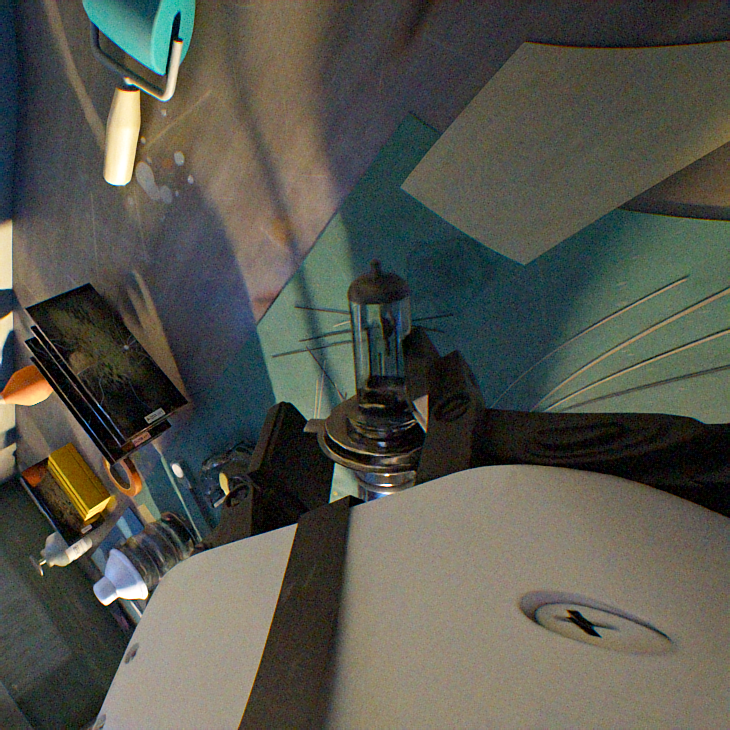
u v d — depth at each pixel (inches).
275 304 11.47
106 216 15.10
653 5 6.13
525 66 6.46
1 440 40.32
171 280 14.15
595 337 6.85
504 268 7.02
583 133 6.35
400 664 2.07
